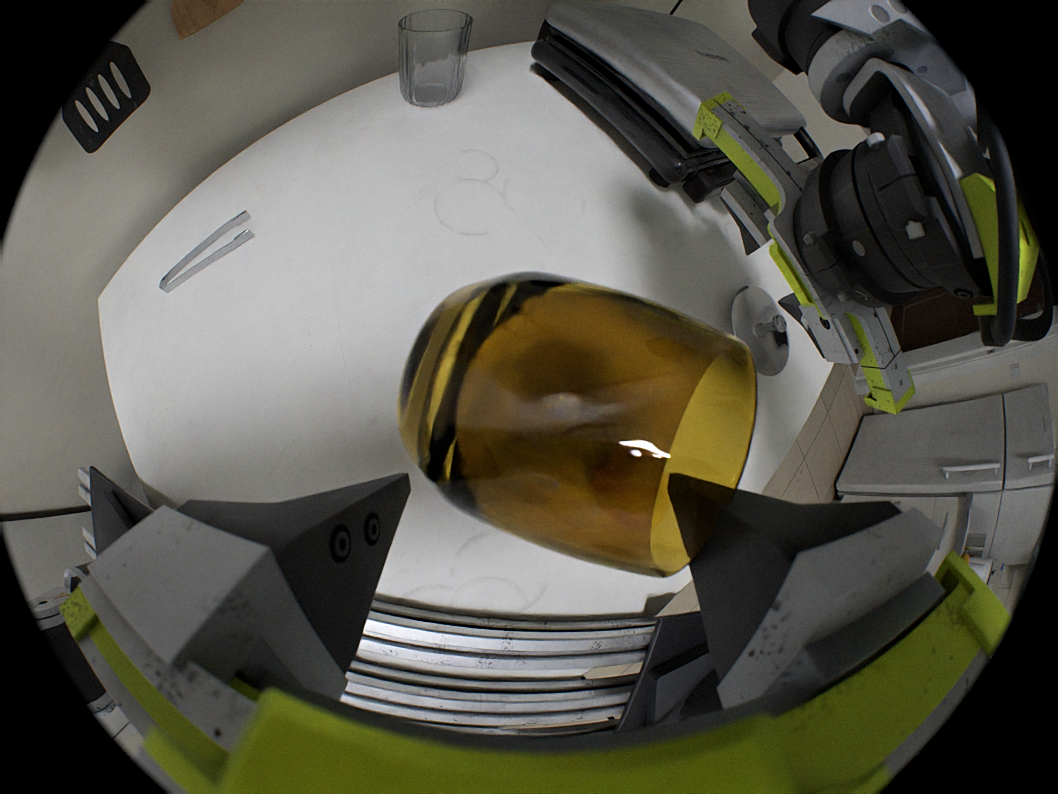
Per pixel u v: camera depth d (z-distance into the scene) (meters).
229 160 0.237
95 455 0.287
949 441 0.666
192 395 0.193
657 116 0.247
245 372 0.208
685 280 0.294
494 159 0.272
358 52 0.228
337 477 0.215
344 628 0.055
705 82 0.201
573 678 0.225
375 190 0.246
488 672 0.213
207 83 0.127
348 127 0.249
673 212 0.305
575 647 0.200
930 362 0.892
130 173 0.124
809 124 0.847
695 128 0.140
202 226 0.207
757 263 0.325
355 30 0.194
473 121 0.275
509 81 0.294
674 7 0.307
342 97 0.252
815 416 1.301
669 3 0.313
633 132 0.264
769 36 0.053
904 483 0.828
